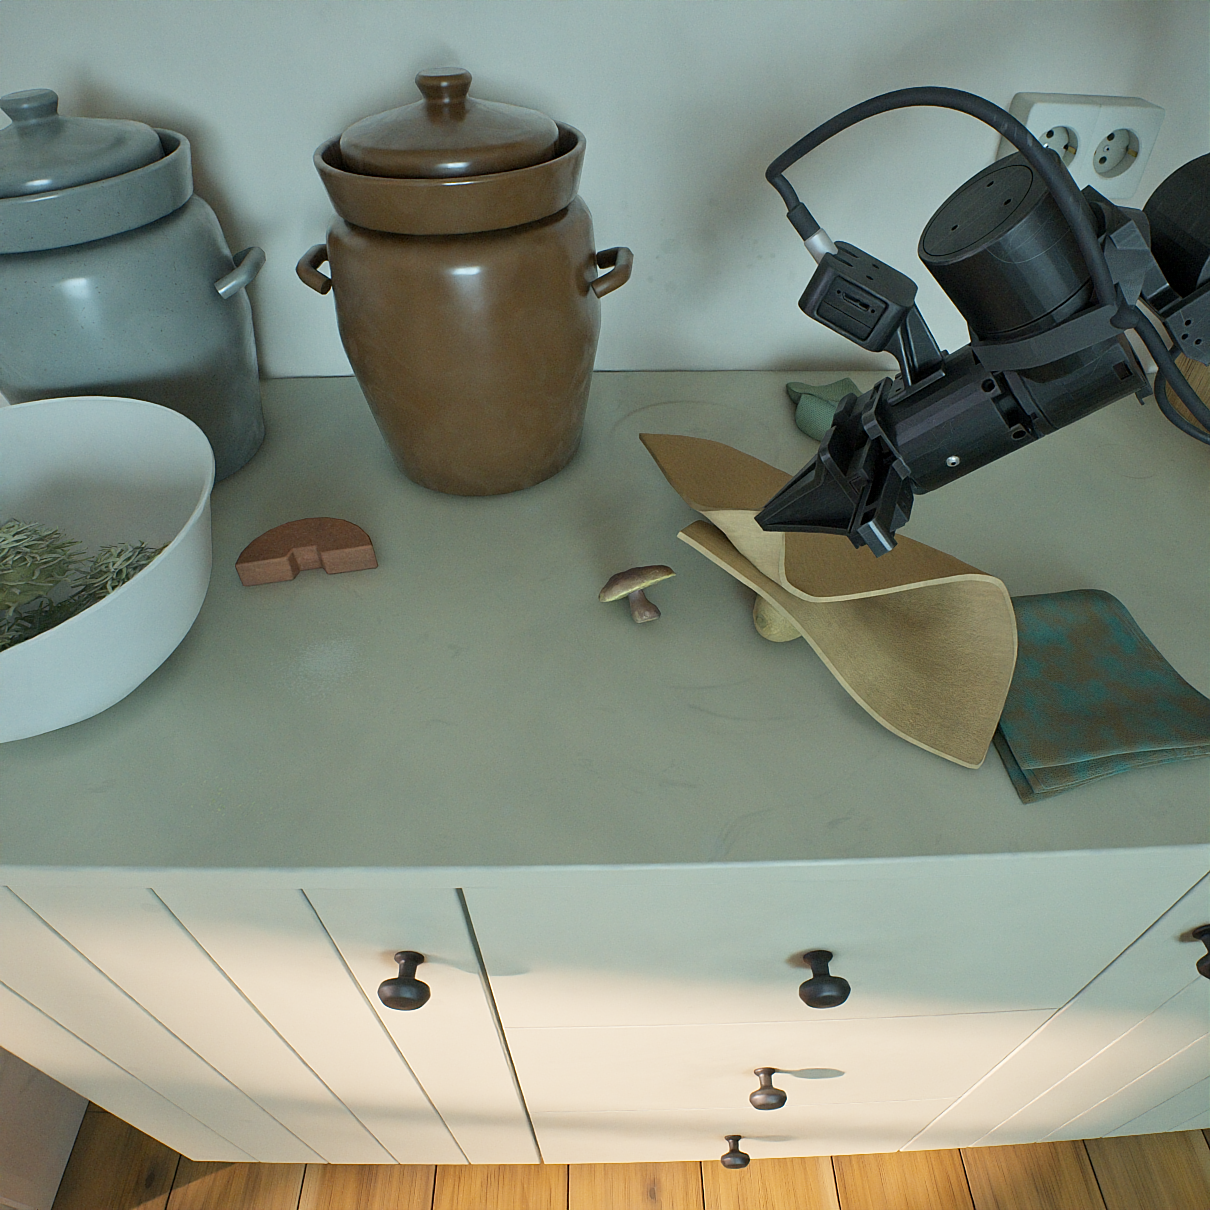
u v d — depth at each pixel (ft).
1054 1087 2.636
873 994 1.941
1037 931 1.709
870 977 1.862
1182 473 2.247
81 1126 3.517
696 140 2.200
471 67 2.064
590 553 1.990
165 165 1.739
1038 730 1.540
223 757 1.548
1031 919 1.665
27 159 1.616
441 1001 1.917
